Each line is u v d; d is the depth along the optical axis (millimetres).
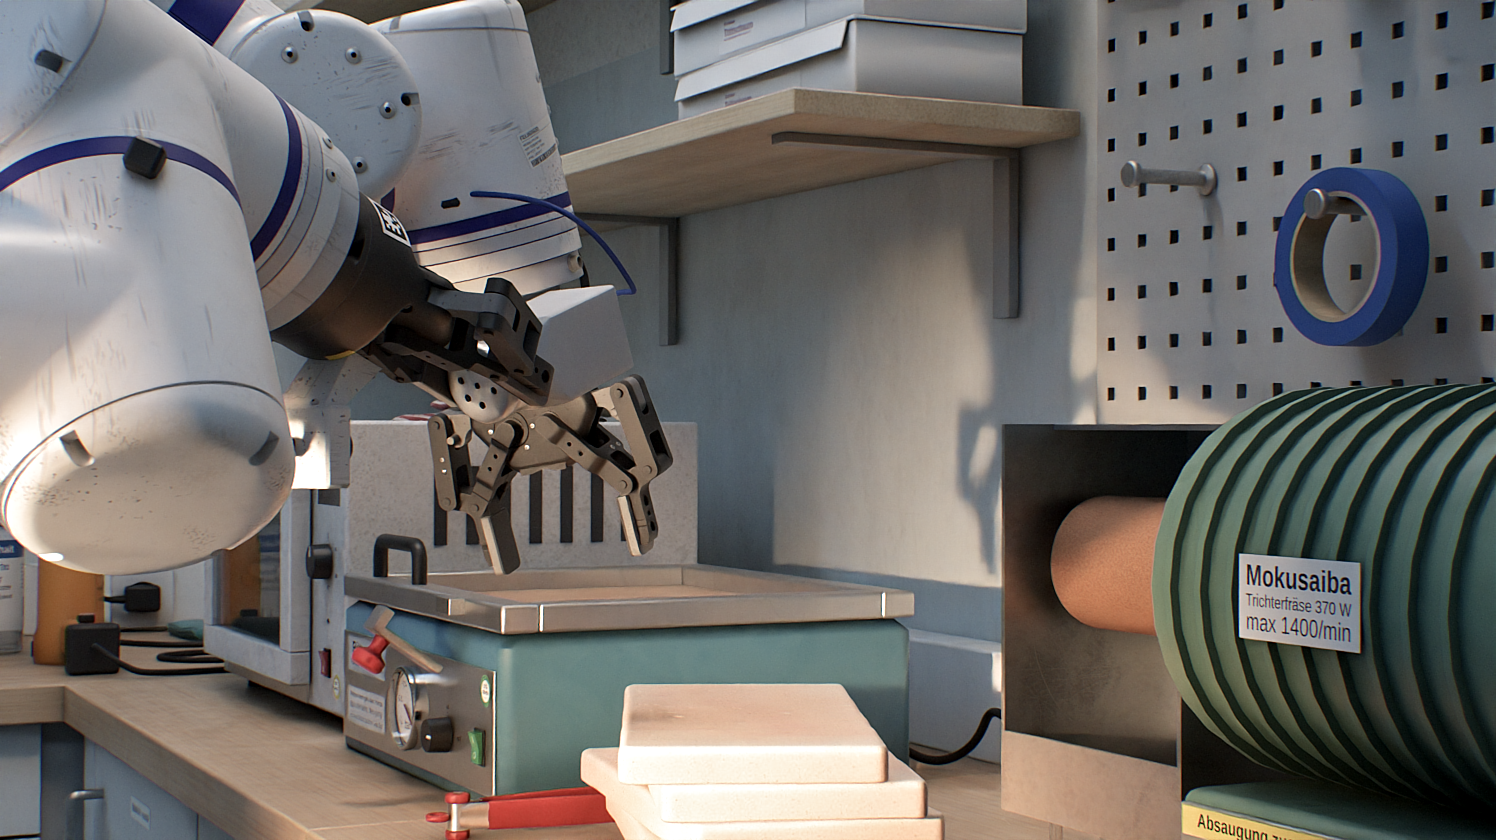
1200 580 914
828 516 2108
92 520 745
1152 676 1151
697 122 1761
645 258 2496
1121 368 1659
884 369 2015
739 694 1388
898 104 1656
